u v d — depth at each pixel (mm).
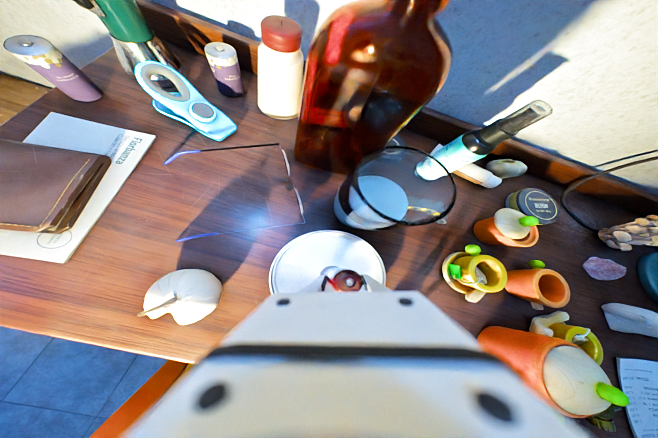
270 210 238
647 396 262
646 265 323
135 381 742
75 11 297
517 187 334
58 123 218
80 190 191
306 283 216
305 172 263
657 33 172
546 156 304
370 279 160
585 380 163
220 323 194
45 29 346
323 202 255
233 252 216
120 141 225
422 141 323
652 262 324
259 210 236
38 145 195
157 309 143
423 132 318
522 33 194
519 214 239
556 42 194
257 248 222
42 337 728
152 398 246
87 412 694
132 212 208
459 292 255
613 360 269
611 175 331
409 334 59
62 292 178
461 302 251
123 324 179
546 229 318
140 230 205
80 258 188
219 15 250
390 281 241
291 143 272
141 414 223
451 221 286
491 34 201
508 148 304
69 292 179
